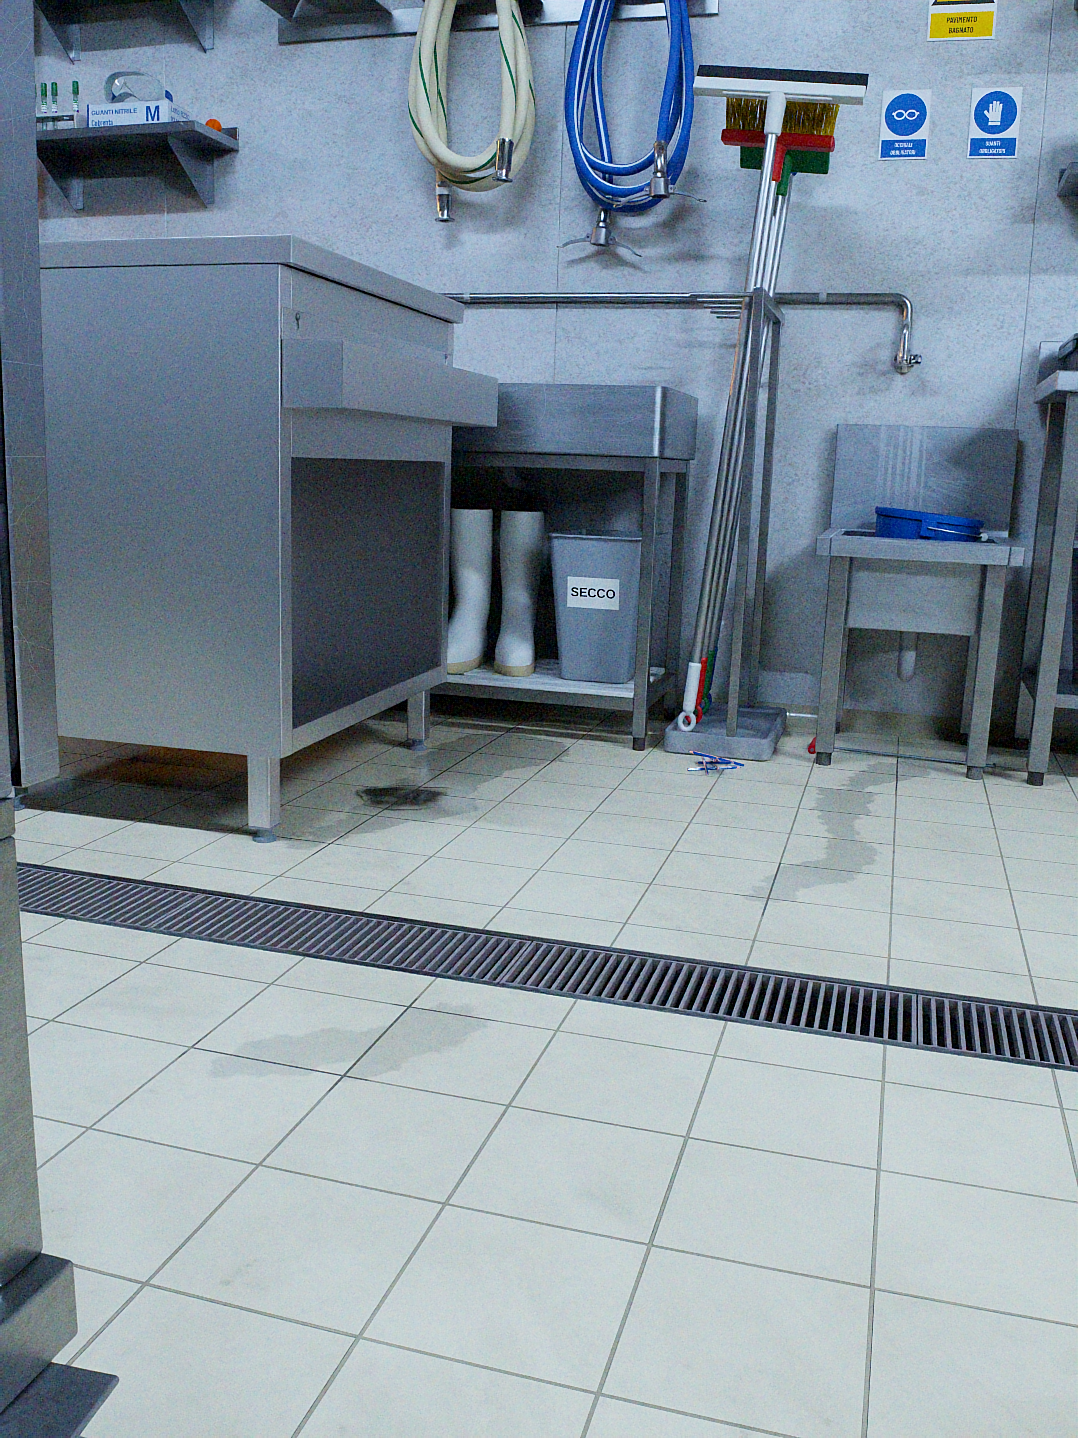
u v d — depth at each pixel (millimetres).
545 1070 1311
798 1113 1238
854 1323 928
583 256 3101
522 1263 989
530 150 3087
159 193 3388
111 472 1968
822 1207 1078
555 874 1942
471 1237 1020
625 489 3183
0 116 584
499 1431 811
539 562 3072
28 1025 1365
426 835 2120
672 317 3069
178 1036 1355
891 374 2951
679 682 3239
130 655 2022
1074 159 2753
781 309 2993
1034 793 2545
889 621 2685
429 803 2319
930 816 2346
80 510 1996
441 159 2982
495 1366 872
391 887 1857
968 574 2621
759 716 3063
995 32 2748
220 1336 890
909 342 2907
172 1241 998
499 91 3081
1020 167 2788
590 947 1650
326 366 1846
